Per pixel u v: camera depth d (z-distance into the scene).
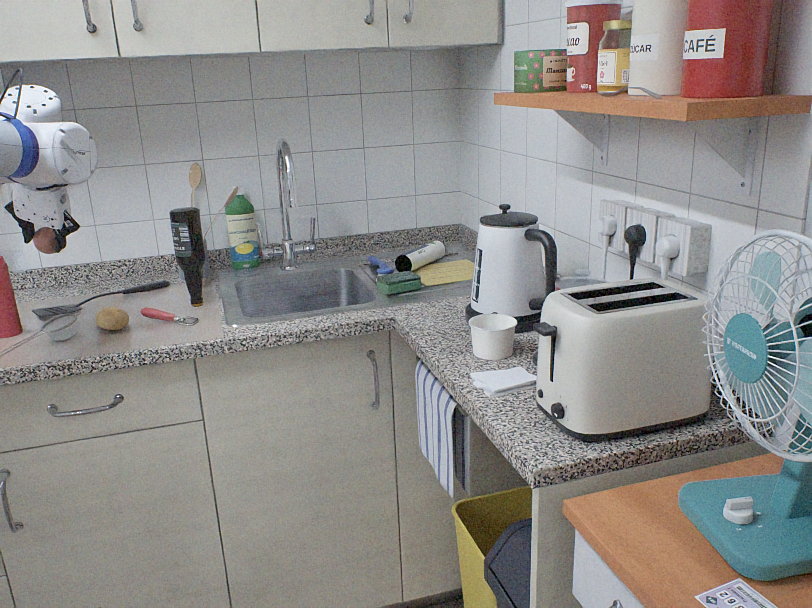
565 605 1.031
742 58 0.892
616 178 1.351
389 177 2.079
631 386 0.977
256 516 1.638
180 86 1.846
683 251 1.126
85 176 1.176
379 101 2.005
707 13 0.894
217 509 1.624
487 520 1.736
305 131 1.971
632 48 1.047
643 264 1.304
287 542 1.683
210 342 1.443
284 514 1.658
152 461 1.526
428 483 1.747
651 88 1.030
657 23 1.000
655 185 1.239
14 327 1.518
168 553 1.602
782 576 0.754
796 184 0.947
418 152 2.081
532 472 0.942
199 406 1.519
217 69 1.859
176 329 1.521
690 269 1.125
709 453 1.023
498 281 1.406
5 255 1.852
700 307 0.983
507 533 1.387
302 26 1.592
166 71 1.826
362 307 1.600
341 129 1.998
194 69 1.843
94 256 1.910
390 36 1.654
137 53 1.514
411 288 1.721
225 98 1.886
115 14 1.480
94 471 1.495
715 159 1.088
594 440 1.003
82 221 1.876
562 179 1.550
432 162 2.103
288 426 1.593
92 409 1.411
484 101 1.896
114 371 1.444
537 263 1.415
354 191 2.062
